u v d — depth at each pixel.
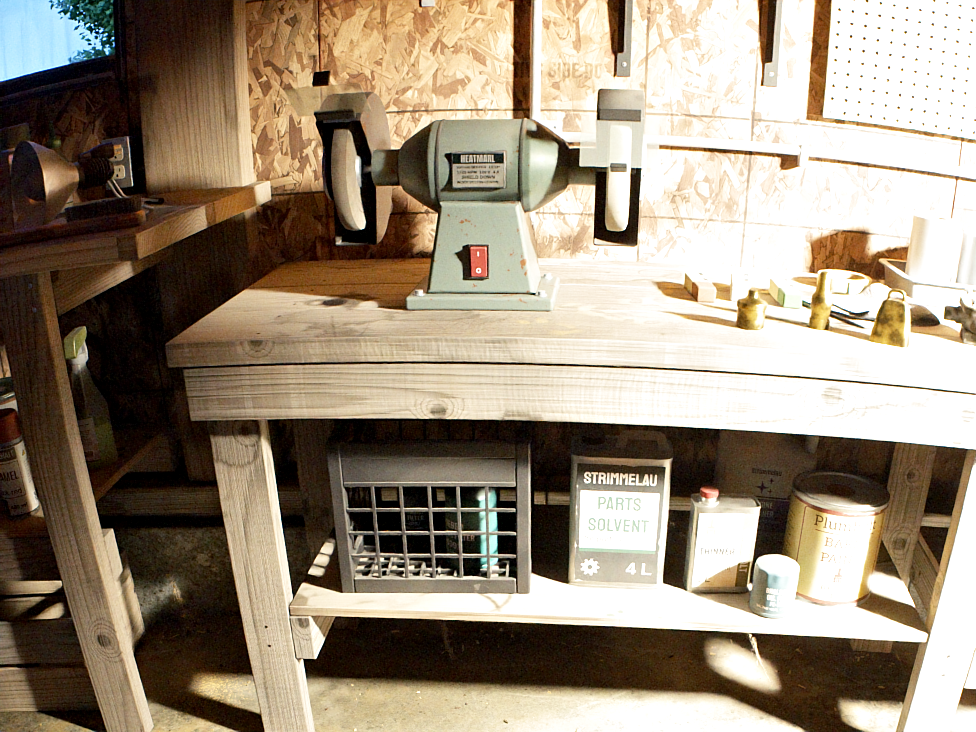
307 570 2.101
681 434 1.991
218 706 1.902
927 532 1.921
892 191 1.648
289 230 1.752
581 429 1.996
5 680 1.828
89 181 1.369
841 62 1.483
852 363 1.281
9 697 1.854
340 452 1.507
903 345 1.326
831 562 1.604
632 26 1.492
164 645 2.080
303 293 1.540
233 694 1.935
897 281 1.619
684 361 1.297
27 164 1.333
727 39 1.495
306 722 1.783
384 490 2.016
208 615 2.183
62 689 1.849
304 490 1.931
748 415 1.346
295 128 1.624
